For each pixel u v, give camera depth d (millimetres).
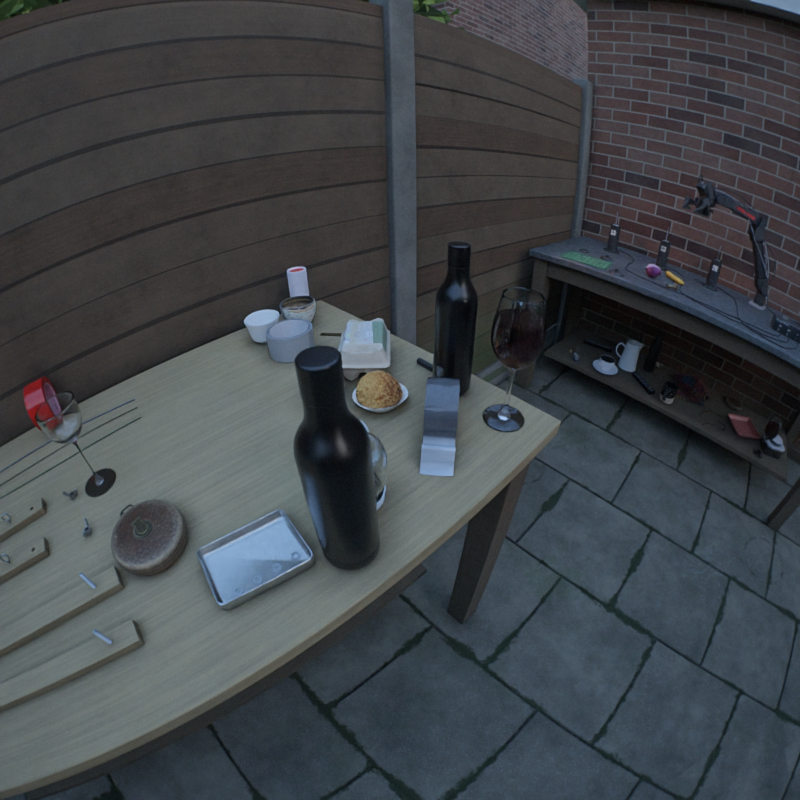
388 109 929
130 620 320
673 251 1716
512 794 602
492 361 2032
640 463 1606
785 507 1064
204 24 505
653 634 935
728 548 1134
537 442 583
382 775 682
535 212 1721
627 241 1919
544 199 1730
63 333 633
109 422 638
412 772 689
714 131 1189
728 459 1548
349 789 643
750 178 1161
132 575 383
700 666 787
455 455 568
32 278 533
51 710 205
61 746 174
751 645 766
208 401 691
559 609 1087
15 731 159
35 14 237
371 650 1018
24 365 582
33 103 360
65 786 352
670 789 474
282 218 911
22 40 256
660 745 611
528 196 1621
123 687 261
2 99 302
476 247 1518
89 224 583
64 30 310
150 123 567
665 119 1364
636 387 1805
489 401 674
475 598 984
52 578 351
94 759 182
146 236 691
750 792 321
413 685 919
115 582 357
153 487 510
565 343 2192
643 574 1138
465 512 482
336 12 669
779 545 1061
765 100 864
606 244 1947
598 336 2276
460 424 626
